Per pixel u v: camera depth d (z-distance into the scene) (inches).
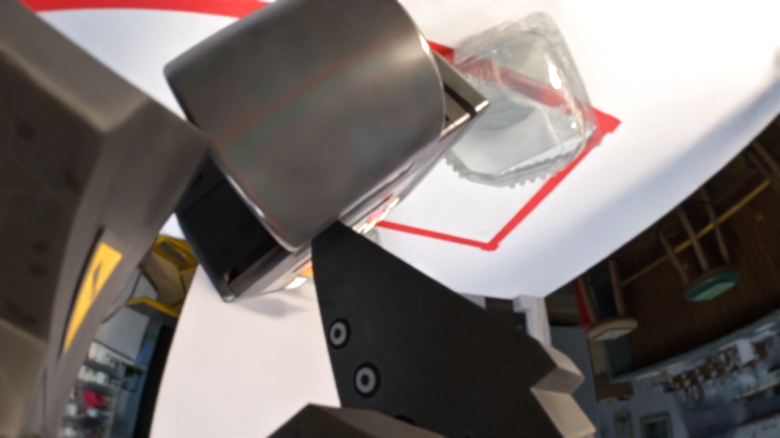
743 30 8.46
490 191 18.85
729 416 86.67
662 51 10.56
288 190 2.48
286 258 4.29
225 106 2.08
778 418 63.29
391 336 2.70
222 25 10.82
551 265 26.19
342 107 2.47
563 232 22.08
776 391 65.91
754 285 48.08
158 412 20.60
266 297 29.83
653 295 76.97
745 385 84.62
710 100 11.89
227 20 10.66
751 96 10.96
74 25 9.22
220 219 4.21
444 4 10.41
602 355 131.20
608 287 90.73
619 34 10.41
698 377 62.22
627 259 88.82
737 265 53.51
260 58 2.18
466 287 30.00
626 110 13.36
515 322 136.15
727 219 58.17
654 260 79.17
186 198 4.26
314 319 30.21
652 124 13.78
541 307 31.04
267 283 5.05
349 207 3.32
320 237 3.94
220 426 22.03
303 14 2.33
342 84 2.42
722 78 10.73
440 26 11.14
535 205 19.71
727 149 14.17
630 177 17.07
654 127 13.91
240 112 2.12
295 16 2.32
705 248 63.39
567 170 17.02
